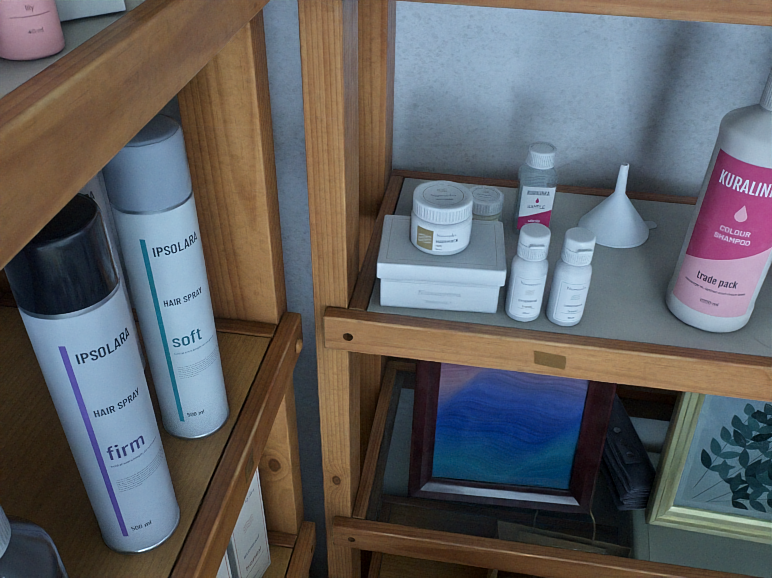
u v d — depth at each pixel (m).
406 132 0.998
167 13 0.365
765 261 0.678
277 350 0.689
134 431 0.455
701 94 0.907
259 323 0.721
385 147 0.897
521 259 0.700
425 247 0.722
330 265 0.714
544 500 0.964
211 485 0.564
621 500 0.967
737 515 0.942
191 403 0.577
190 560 0.512
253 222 0.651
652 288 0.785
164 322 0.525
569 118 0.951
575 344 0.706
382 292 0.738
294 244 1.141
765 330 0.733
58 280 0.372
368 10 0.798
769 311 0.758
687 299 0.723
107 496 0.477
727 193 0.647
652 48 0.882
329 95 0.607
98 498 0.481
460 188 0.727
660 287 0.787
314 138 0.633
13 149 0.257
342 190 0.660
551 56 0.906
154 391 0.645
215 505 0.549
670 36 0.871
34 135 0.268
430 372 0.896
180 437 0.601
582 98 0.932
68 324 0.388
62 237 0.362
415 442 0.940
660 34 0.871
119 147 0.331
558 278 0.703
